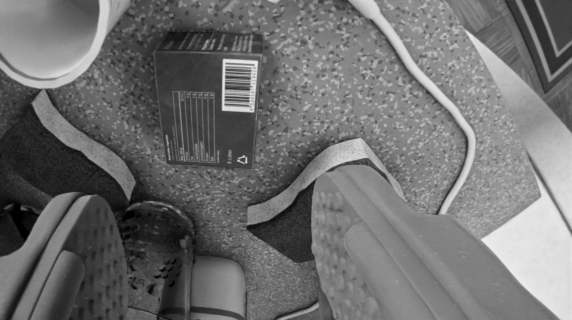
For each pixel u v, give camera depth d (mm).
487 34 1046
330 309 292
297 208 241
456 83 202
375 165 220
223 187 261
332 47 187
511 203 292
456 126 226
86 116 211
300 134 229
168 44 161
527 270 267
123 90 200
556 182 268
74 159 206
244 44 166
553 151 285
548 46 1037
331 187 61
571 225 235
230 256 326
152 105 209
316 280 363
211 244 312
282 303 402
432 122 224
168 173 250
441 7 167
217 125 186
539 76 1144
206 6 168
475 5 972
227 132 189
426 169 255
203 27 176
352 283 54
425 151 242
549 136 296
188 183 257
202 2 166
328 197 61
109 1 100
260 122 222
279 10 172
